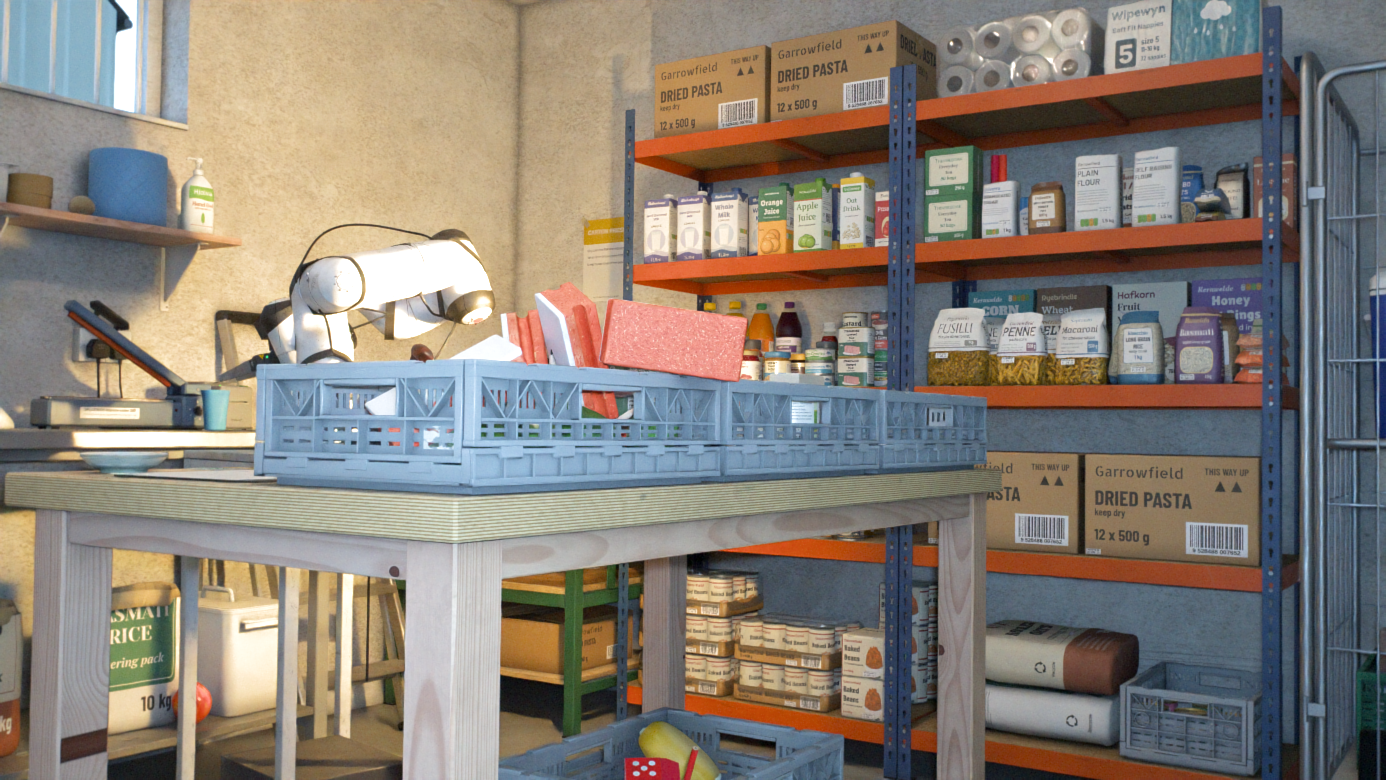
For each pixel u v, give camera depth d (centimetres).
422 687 110.9
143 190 328.4
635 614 441.5
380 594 387.1
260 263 382.0
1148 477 305.5
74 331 332.4
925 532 378.2
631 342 134.4
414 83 434.6
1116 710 317.5
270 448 125.8
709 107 381.9
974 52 338.7
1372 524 316.3
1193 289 327.4
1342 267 321.8
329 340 250.4
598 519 122.7
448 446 119.9
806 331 407.2
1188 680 333.8
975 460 208.5
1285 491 327.6
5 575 318.2
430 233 440.5
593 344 138.0
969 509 208.9
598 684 385.8
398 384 116.1
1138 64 312.1
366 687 413.8
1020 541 323.6
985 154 375.5
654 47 444.3
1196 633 338.6
